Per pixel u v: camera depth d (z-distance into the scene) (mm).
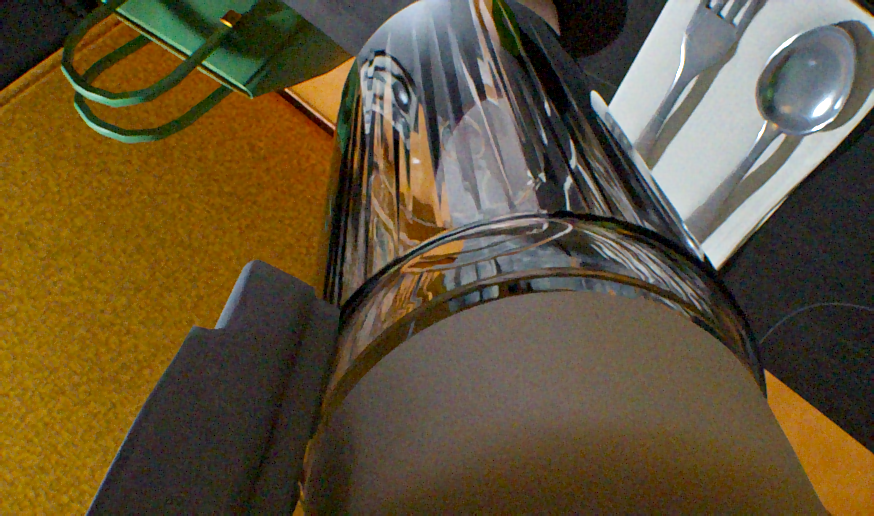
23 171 1026
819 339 467
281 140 1142
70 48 837
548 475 66
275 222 1068
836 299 443
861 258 417
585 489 66
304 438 65
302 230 1071
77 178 1037
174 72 819
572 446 67
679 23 397
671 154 447
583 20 435
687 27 391
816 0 348
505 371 74
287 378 68
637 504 67
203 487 56
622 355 75
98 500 52
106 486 53
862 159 384
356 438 81
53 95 1093
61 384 905
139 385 922
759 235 449
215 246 1031
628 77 435
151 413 59
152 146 1086
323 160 1141
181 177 1072
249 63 854
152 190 1052
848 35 340
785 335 481
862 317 439
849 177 394
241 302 74
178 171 1075
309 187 1110
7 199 1002
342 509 75
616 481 66
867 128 373
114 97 800
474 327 81
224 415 62
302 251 1055
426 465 70
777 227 439
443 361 79
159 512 53
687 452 67
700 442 68
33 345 920
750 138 411
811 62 366
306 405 68
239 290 76
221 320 73
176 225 1034
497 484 67
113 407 904
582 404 69
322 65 909
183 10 885
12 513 834
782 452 74
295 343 72
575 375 72
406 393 79
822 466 978
